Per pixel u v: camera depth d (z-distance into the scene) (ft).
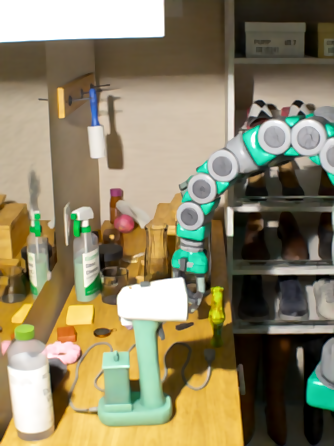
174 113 8.514
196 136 8.583
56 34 3.385
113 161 8.723
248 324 8.074
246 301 8.312
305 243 8.406
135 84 8.433
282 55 7.201
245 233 8.510
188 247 5.447
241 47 7.966
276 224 8.861
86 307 6.056
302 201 7.618
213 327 5.359
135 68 8.376
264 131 4.931
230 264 7.845
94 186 8.396
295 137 4.845
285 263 7.983
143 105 8.503
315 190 8.017
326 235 8.140
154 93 8.454
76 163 7.173
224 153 5.100
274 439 8.659
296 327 8.089
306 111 7.640
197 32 8.218
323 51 7.159
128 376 4.967
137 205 8.873
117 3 3.329
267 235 8.620
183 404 4.585
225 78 8.065
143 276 6.721
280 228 8.446
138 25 3.355
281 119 4.907
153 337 4.257
